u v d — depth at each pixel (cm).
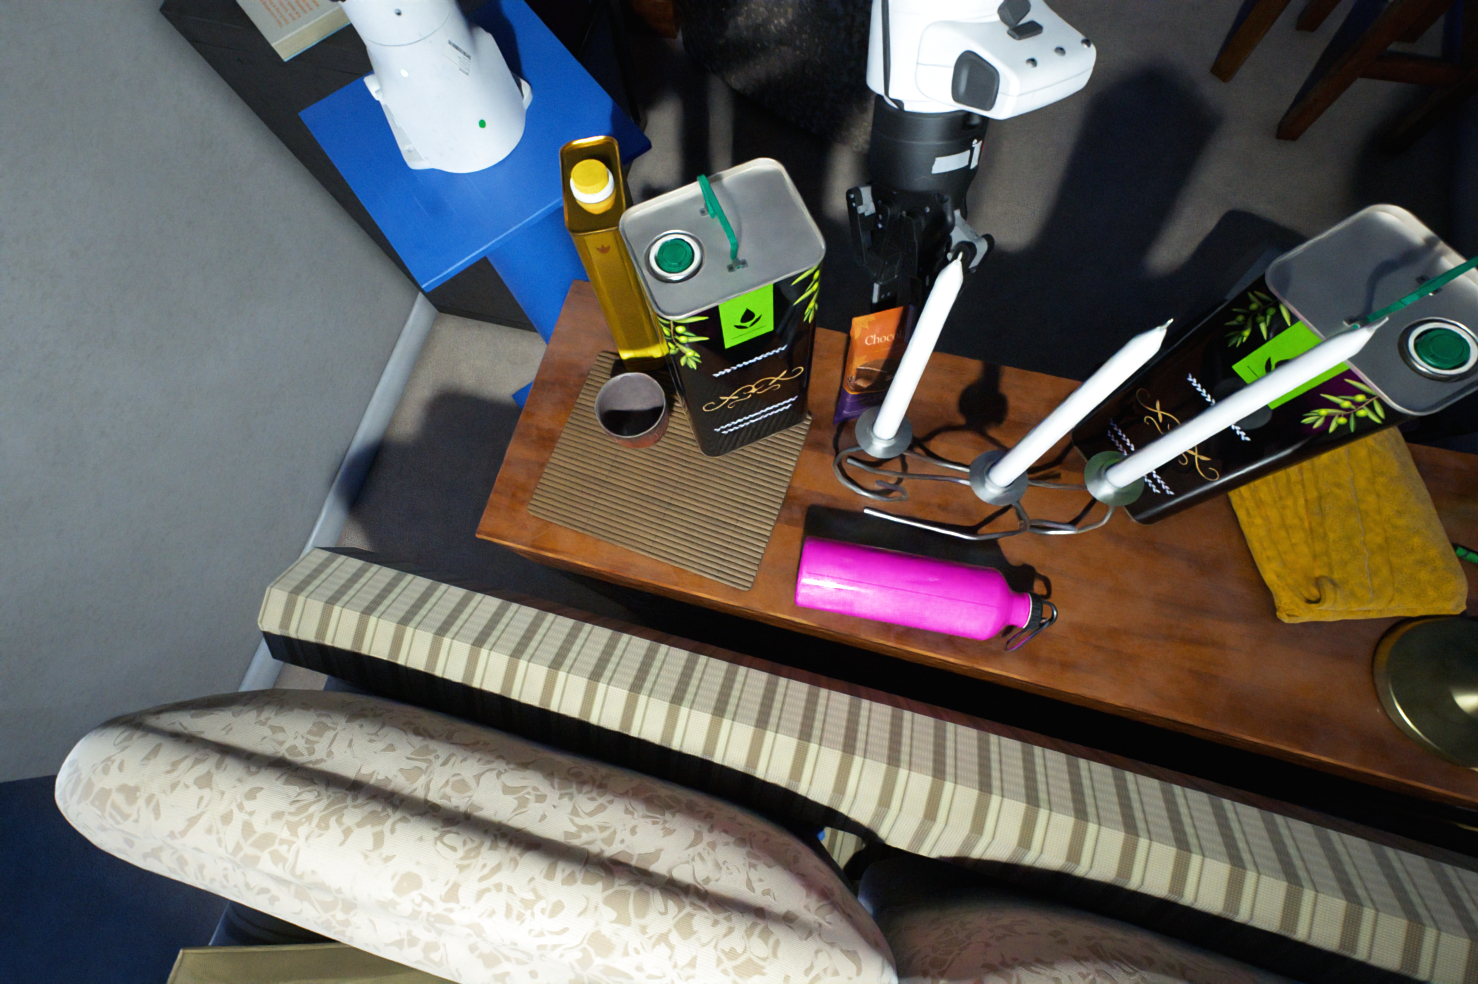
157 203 102.1
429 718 59.3
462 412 161.3
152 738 52.1
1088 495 64.2
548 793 52.8
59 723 107.0
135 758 50.7
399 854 47.1
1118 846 55.9
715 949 45.0
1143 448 46.5
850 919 49.2
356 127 78.8
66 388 96.4
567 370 71.9
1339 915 53.7
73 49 89.2
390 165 76.9
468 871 46.7
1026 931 51.7
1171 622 60.4
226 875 49.8
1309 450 43.3
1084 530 61.0
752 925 46.4
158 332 106.2
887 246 47.6
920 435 67.1
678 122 181.7
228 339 117.5
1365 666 58.3
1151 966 48.8
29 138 86.9
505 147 75.4
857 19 138.9
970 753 60.3
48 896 136.9
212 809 48.6
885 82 36.0
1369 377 38.0
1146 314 156.1
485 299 155.2
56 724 106.6
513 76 78.1
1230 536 62.2
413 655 64.9
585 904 46.0
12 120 85.1
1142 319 155.9
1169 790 59.3
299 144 116.2
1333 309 39.3
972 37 32.0
